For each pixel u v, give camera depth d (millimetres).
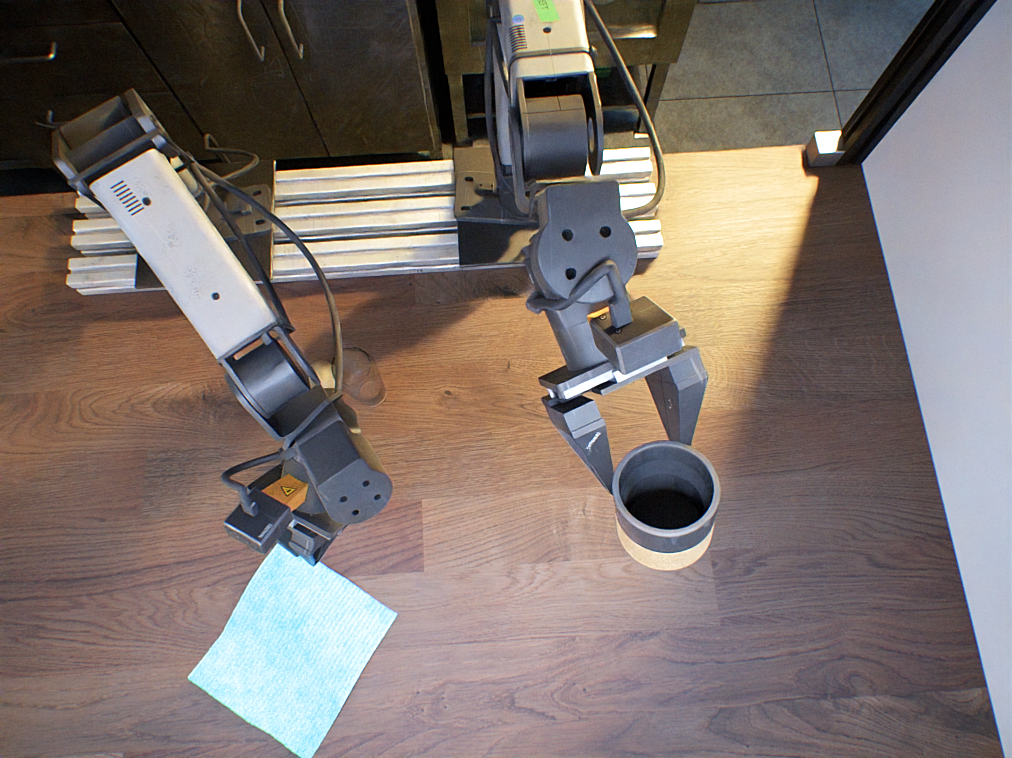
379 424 953
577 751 839
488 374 972
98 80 1559
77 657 871
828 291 1004
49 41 1444
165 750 841
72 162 555
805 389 963
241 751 841
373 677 863
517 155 479
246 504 601
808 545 905
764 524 912
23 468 939
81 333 992
